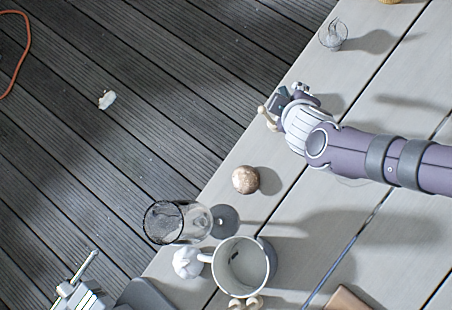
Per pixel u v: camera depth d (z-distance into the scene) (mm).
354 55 667
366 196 628
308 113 404
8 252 1833
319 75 678
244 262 662
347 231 628
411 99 632
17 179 1883
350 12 680
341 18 683
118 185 1727
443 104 618
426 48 637
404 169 298
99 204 1741
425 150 293
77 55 1896
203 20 1734
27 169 1877
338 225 633
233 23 1690
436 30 637
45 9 1992
